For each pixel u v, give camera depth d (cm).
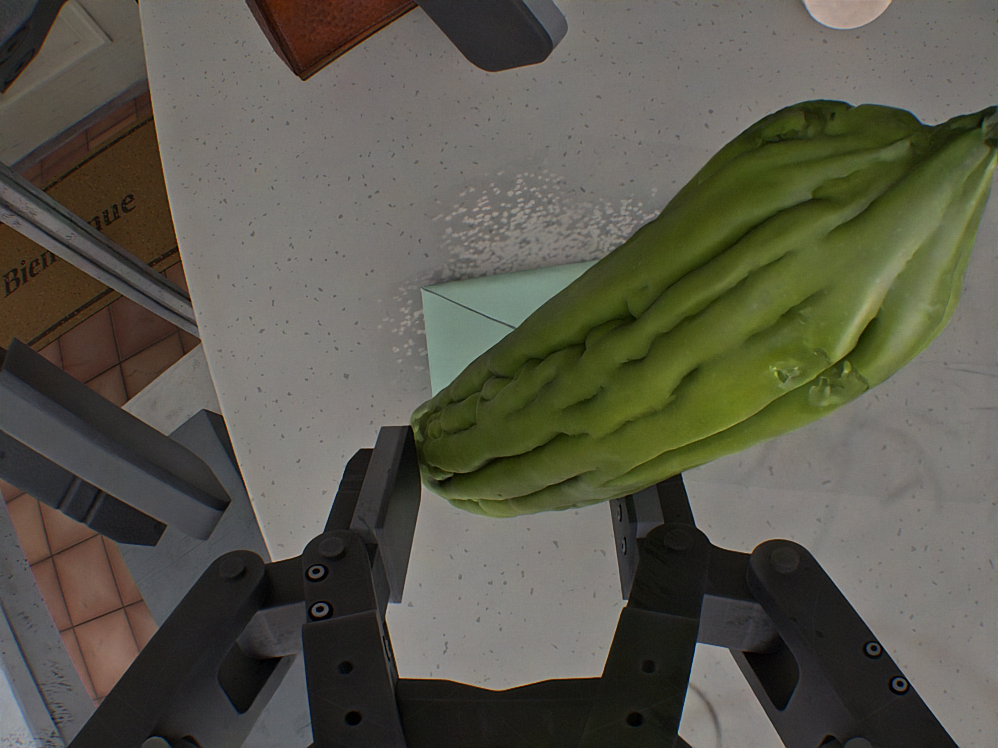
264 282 27.1
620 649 8.9
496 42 10.6
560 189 26.9
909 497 23.0
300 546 24.5
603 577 23.4
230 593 10.7
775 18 28.2
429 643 23.3
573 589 23.4
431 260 26.6
